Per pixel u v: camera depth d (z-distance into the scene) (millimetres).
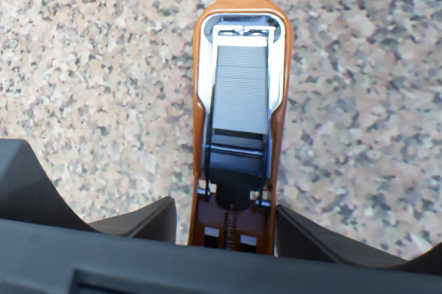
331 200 199
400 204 185
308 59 214
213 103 117
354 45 204
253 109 103
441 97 183
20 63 306
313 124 208
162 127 248
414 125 187
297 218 92
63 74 287
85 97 276
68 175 273
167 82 250
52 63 293
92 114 272
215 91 111
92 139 269
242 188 115
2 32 319
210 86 130
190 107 241
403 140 188
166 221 110
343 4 209
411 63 191
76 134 275
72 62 285
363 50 202
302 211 204
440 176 179
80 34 285
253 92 106
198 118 131
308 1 218
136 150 253
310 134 208
